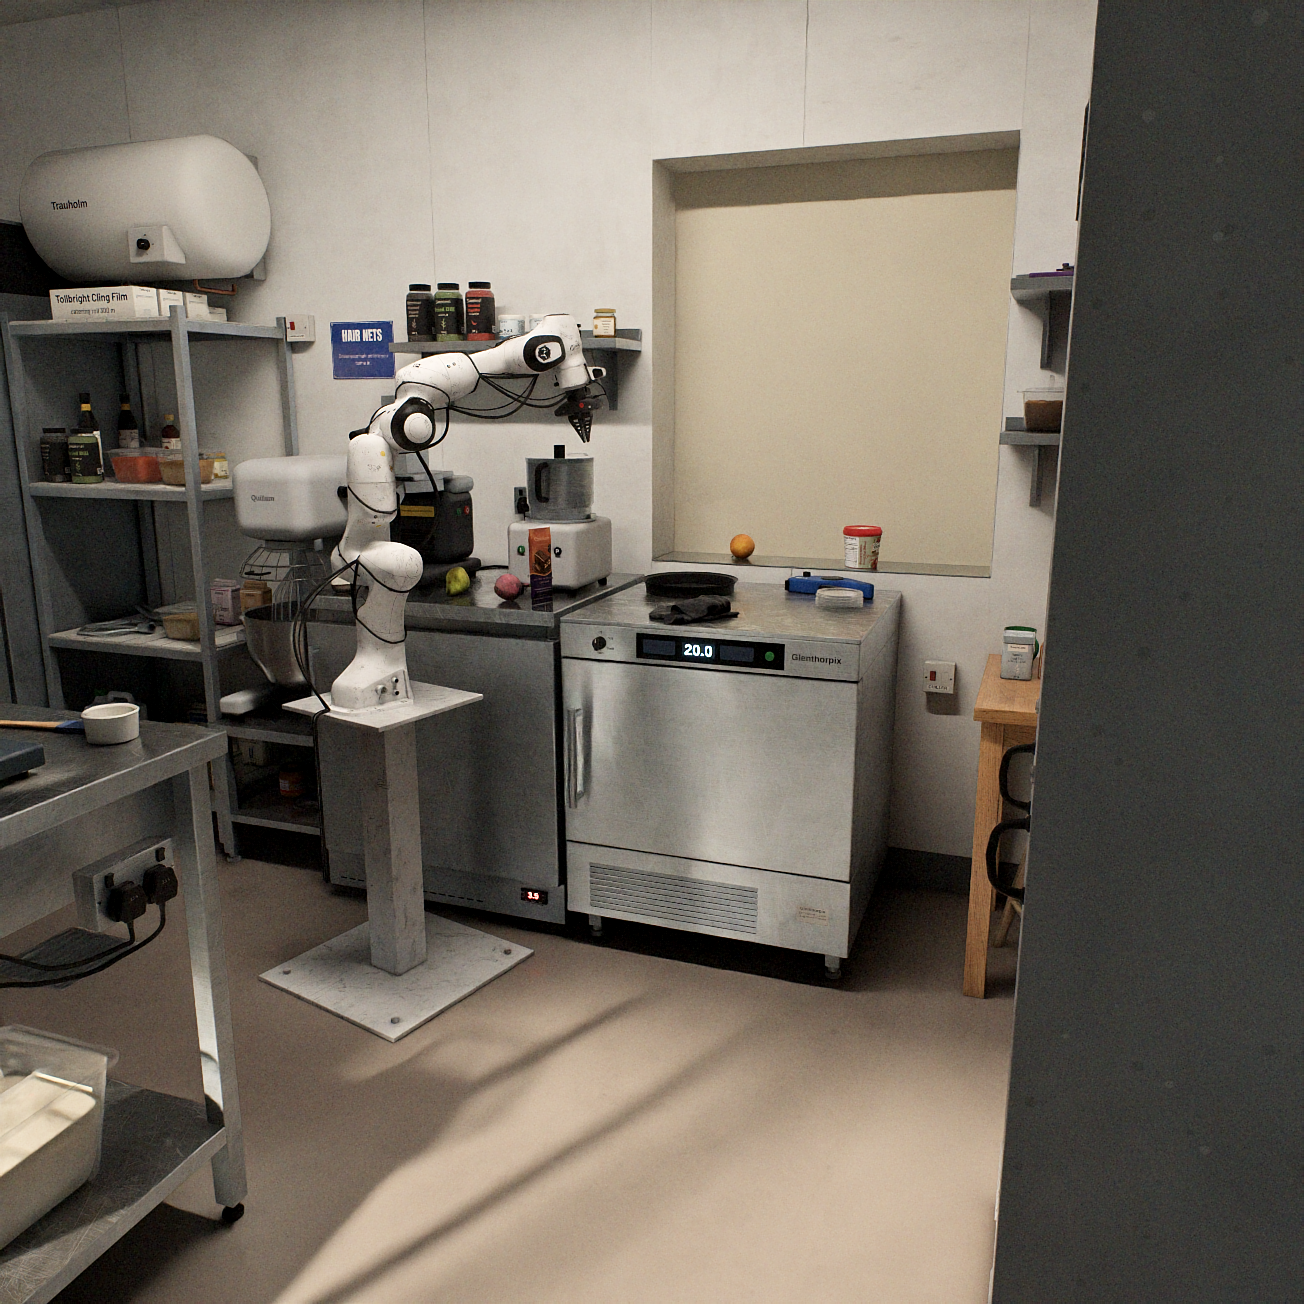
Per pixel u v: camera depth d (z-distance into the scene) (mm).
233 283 3652
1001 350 3077
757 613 2757
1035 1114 1267
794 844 2619
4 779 1547
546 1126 2186
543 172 3200
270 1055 2425
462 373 2545
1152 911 1172
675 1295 1772
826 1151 2113
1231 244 1020
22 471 3471
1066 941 1212
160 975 2764
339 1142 2139
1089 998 1216
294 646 2453
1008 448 2913
